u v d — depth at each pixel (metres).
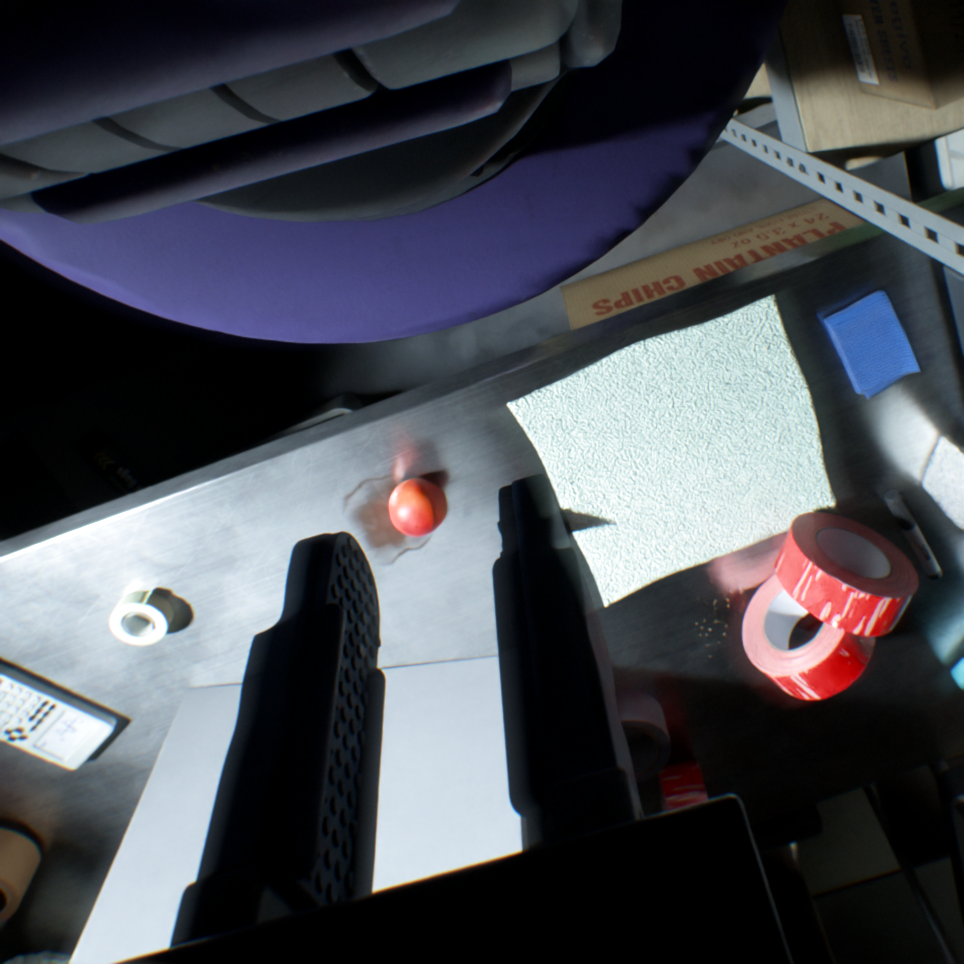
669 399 0.796
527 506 0.163
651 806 1.033
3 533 1.790
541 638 0.136
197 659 0.864
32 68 0.073
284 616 0.154
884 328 0.777
